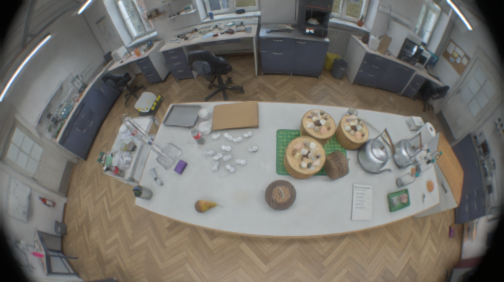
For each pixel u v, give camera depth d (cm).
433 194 49.6
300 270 106.2
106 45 225.8
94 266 89.1
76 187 167.0
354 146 75.3
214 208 72.4
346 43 220.7
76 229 118.9
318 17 174.2
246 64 279.7
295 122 95.2
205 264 117.0
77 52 156.2
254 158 85.3
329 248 113.9
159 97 241.8
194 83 264.8
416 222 95.0
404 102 201.1
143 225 139.5
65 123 143.4
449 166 57.9
